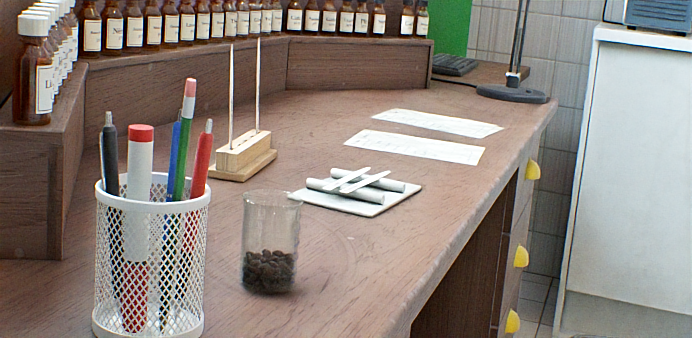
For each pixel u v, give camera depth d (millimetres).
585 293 2738
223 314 684
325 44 1875
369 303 738
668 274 2646
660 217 2627
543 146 3302
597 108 2634
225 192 1025
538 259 3378
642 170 2621
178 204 592
